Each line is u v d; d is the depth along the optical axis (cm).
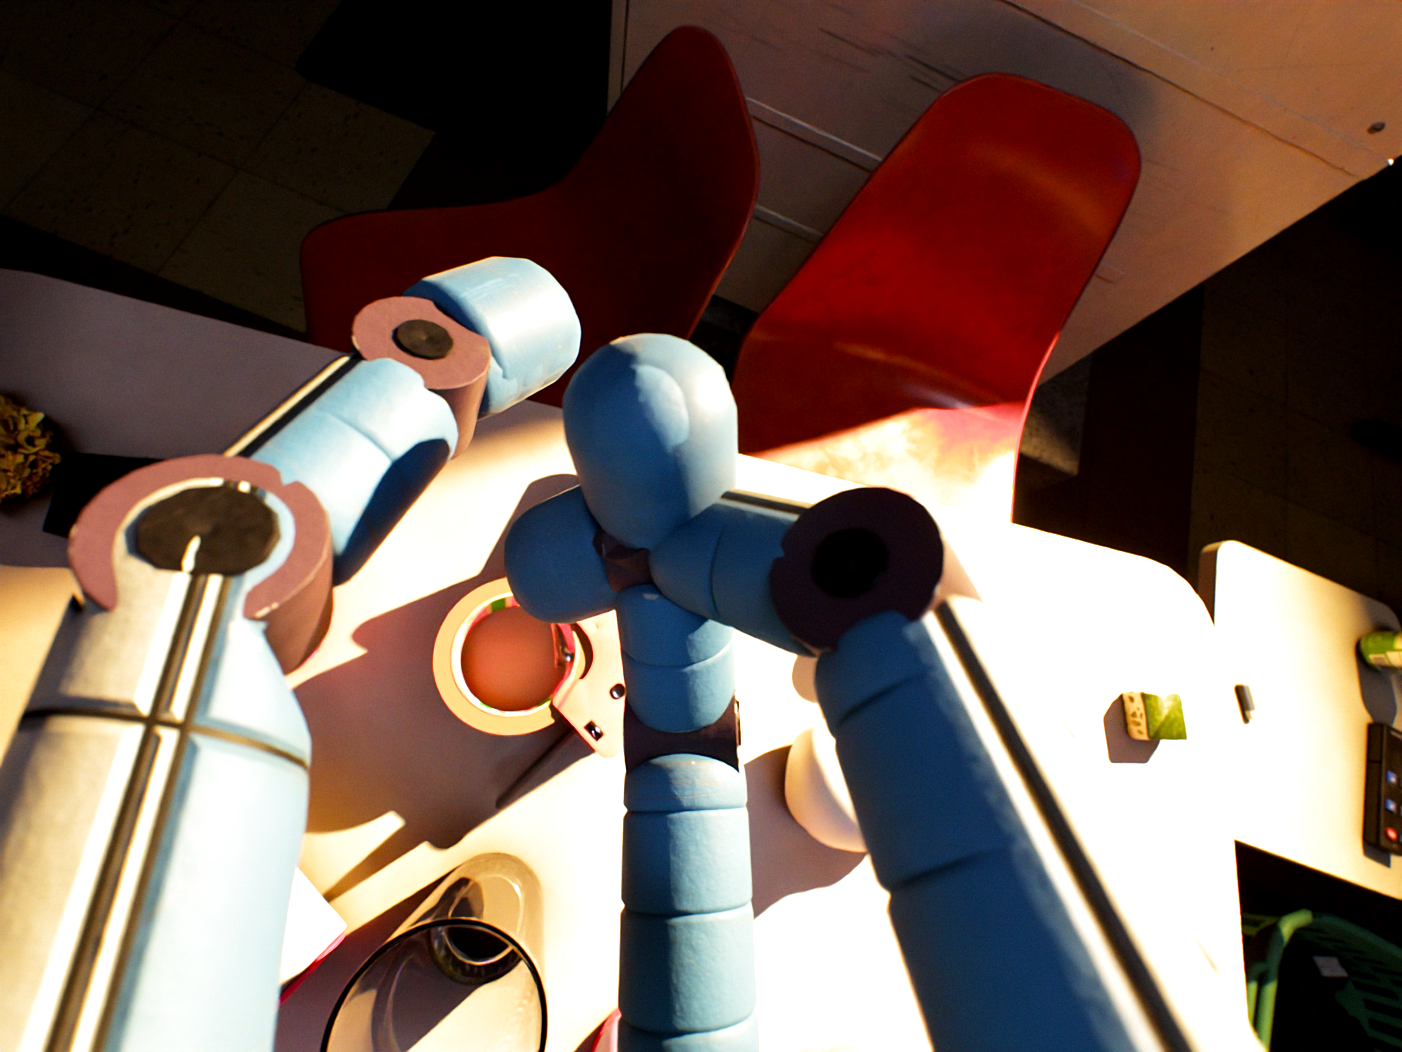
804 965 42.0
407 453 6.7
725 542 6.6
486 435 47.6
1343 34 56.3
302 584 5.2
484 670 42.9
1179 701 51.2
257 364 45.5
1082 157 65.2
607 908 40.5
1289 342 180.1
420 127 139.3
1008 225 72.7
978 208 71.5
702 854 8.1
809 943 42.5
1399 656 90.3
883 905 44.1
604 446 6.2
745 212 51.2
